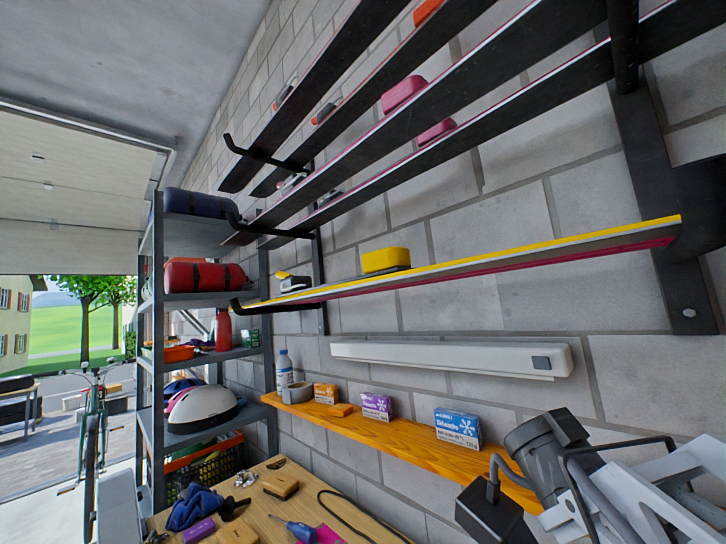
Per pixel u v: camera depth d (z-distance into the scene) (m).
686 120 0.372
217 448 1.264
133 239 3.298
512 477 0.221
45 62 1.548
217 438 1.634
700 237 0.171
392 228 0.754
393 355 0.664
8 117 1.751
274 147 0.884
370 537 0.681
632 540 0.121
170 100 1.898
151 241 1.350
